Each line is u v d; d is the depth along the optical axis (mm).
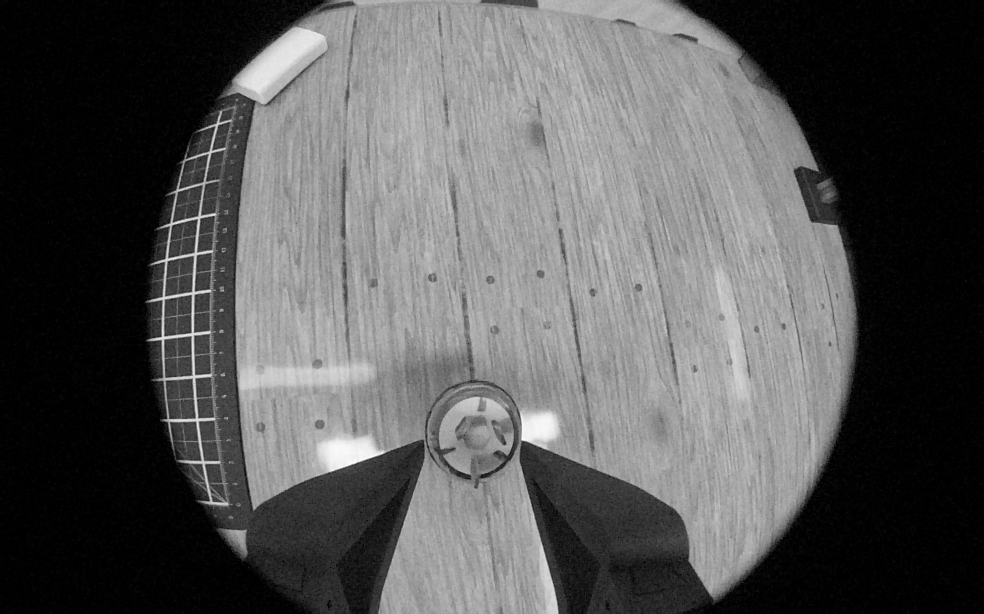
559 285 208
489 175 213
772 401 225
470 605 166
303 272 181
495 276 202
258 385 167
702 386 216
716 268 234
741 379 223
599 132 236
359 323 183
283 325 175
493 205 210
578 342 204
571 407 197
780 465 218
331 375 175
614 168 232
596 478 88
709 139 258
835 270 268
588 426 196
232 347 165
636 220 228
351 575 78
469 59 227
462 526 174
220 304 167
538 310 203
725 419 215
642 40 267
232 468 154
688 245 233
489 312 197
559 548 91
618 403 202
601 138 235
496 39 235
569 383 199
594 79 245
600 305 211
